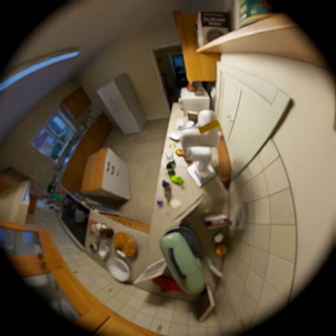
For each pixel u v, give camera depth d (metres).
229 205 0.584
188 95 1.018
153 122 2.845
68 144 1.882
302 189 0.071
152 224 0.640
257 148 0.298
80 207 0.824
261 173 0.273
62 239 0.422
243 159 0.439
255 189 0.304
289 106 0.095
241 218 0.331
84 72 1.275
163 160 0.931
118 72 1.537
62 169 1.480
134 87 1.975
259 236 0.180
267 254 0.098
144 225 1.120
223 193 0.647
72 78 1.254
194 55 0.507
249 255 0.176
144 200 1.661
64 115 1.560
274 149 0.193
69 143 1.915
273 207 0.165
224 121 0.786
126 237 0.552
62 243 0.368
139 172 2.004
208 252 0.430
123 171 1.819
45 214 0.548
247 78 0.237
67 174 1.550
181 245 0.278
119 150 2.533
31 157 0.727
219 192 0.661
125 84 1.646
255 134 0.322
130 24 0.428
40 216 0.417
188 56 0.528
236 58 0.246
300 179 0.083
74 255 0.339
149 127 2.749
